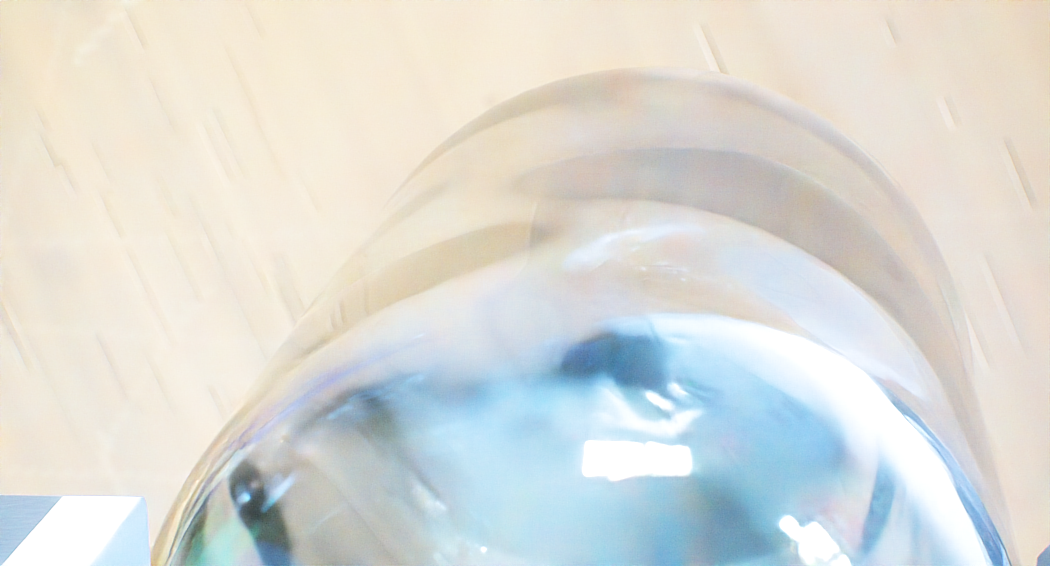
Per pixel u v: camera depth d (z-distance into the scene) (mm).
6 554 96
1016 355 175
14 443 183
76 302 181
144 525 107
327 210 178
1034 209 173
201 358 181
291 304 179
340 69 175
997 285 174
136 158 178
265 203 178
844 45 172
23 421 183
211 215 178
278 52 175
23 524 101
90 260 180
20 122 178
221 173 178
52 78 177
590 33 173
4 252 180
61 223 180
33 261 180
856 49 172
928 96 172
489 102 175
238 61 176
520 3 173
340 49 175
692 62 173
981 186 173
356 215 177
